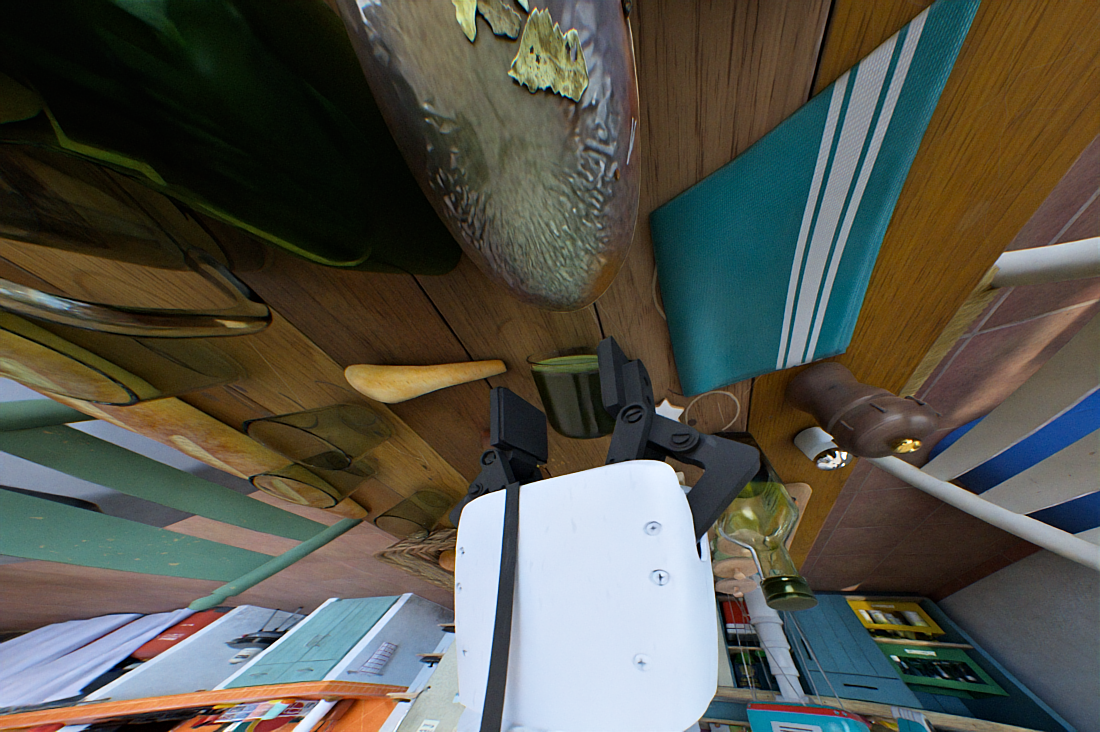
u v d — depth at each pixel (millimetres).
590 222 178
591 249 187
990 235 252
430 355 332
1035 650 1708
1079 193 727
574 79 152
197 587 2907
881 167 225
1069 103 221
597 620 81
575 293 209
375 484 523
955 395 1013
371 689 2614
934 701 2096
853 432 226
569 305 219
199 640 3118
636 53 206
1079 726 1676
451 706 2100
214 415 430
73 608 3330
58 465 556
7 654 3388
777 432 382
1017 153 230
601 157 166
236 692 2502
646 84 211
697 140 221
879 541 1712
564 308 222
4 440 532
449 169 169
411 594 2960
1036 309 853
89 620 3446
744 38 203
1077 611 1520
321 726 2734
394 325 313
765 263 254
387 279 286
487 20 145
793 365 310
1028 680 1788
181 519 1133
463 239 193
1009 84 215
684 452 99
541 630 87
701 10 200
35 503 548
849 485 1356
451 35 147
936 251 255
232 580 658
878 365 314
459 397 369
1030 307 849
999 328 878
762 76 209
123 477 590
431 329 312
